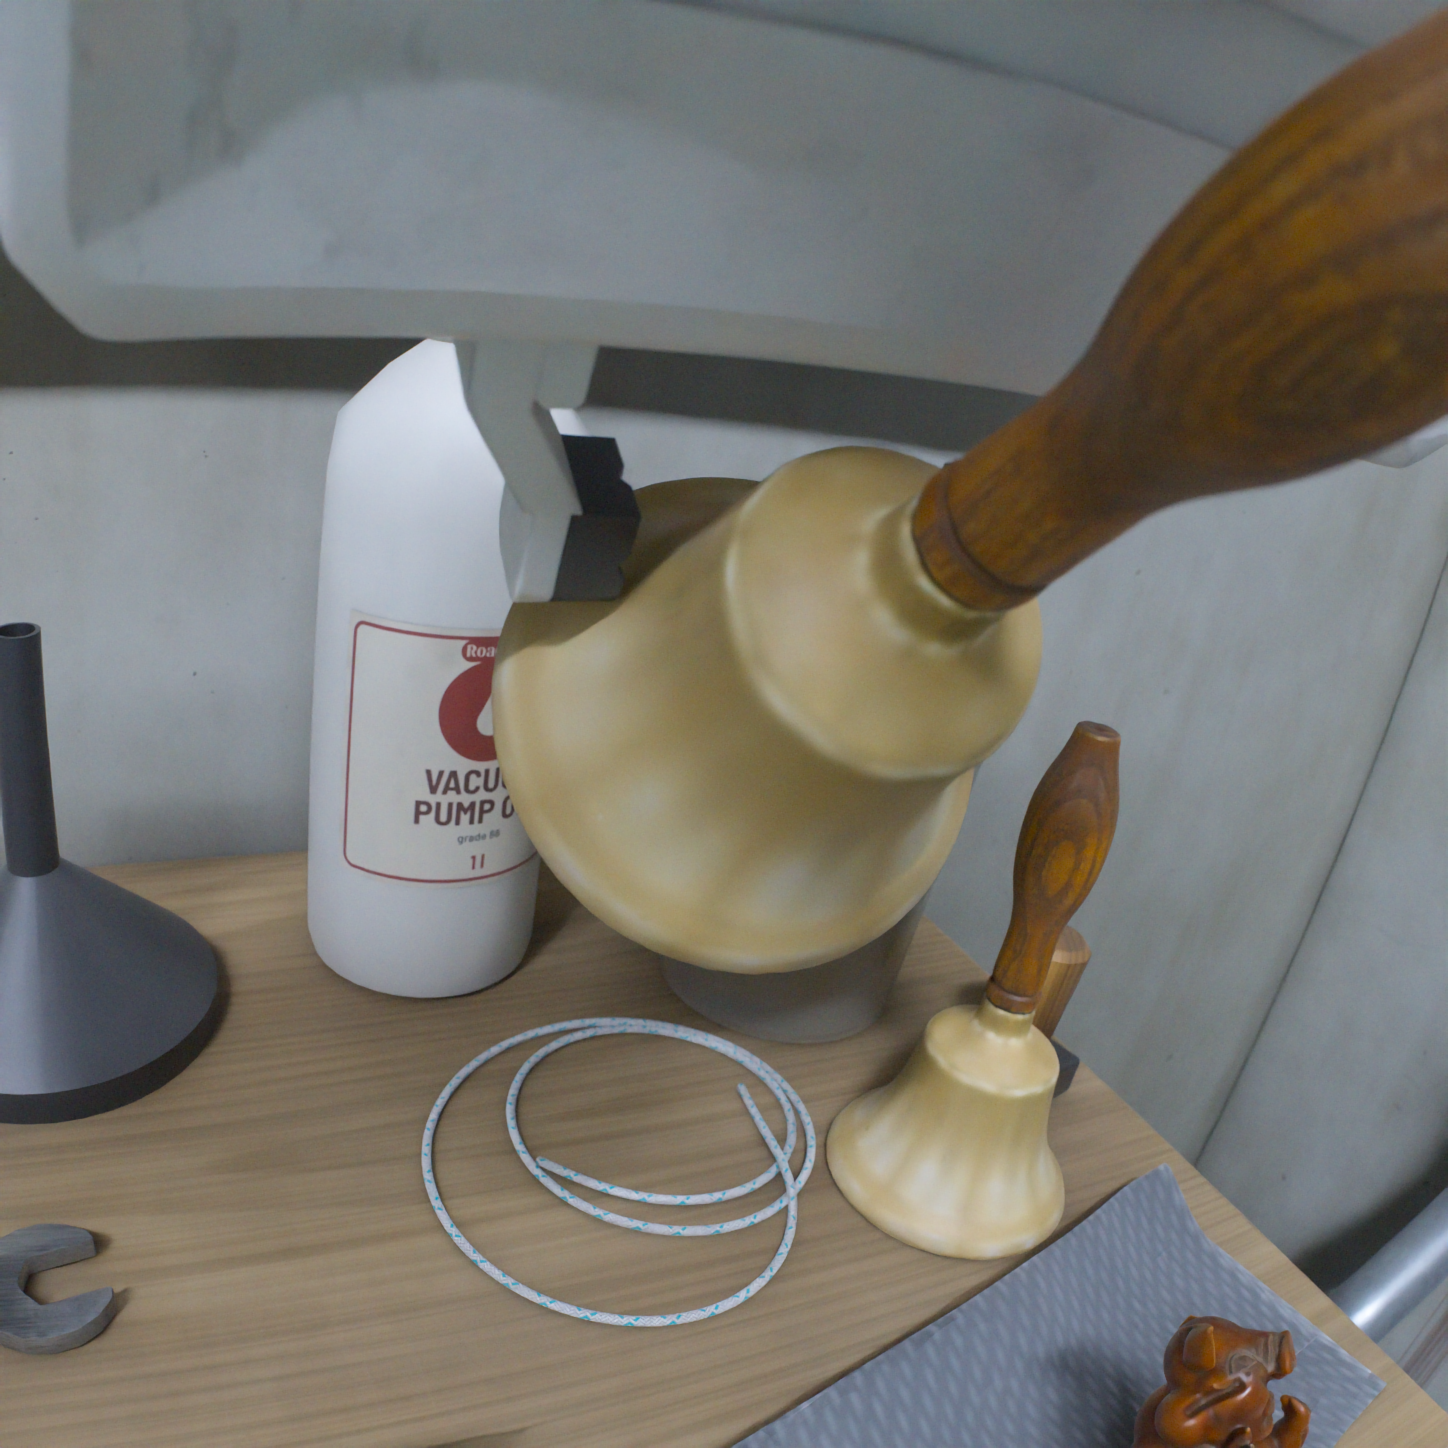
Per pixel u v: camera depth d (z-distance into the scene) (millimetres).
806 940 181
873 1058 438
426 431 326
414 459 328
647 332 117
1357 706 813
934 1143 355
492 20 85
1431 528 756
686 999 450
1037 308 125
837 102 99
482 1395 279
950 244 115
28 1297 261
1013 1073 347
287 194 93
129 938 358
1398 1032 852
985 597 122
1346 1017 897
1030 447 105
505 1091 385
